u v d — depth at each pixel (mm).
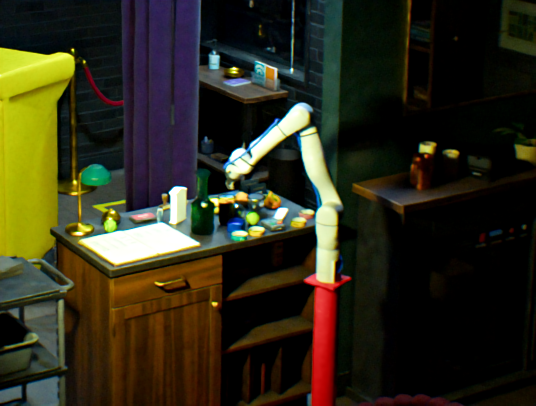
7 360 5479
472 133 6360
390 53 6013
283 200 6228
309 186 8450
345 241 6132
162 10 7240
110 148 9509
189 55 7283
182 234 5789
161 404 5755
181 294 5669
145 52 7390
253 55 9005
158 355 5689
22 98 7156
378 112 6056
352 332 6276
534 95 6499
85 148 9412
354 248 6167
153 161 7463
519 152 6240
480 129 6379
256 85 8650
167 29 7279
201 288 5714
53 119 7444
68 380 6000
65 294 5467
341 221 6094
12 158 7156
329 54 5951
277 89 8551
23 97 7162
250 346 5943
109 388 5645
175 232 5812
